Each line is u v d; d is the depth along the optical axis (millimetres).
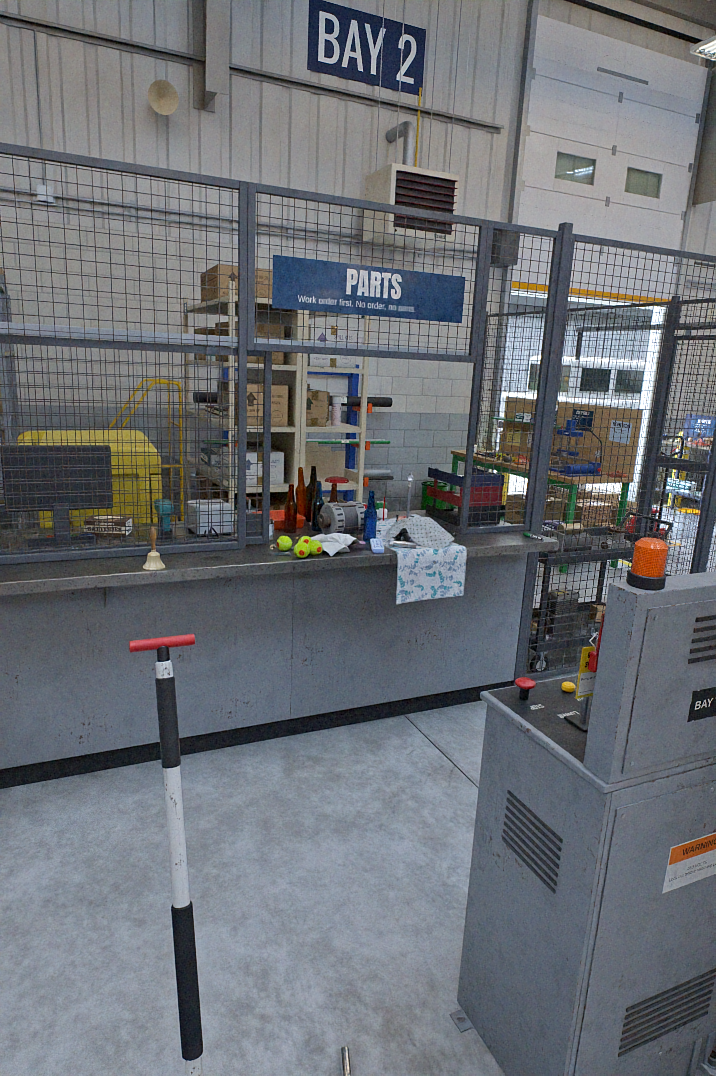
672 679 1390
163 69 6424
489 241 3154
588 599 5667
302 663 3281
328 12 6863
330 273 2879
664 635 1348
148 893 2343
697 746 1479
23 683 2771
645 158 8748
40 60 6008
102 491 2859
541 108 7990
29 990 1967
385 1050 1846
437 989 2036
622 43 8217
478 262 3160
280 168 7058
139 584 2867
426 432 8494
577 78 8086
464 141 7804
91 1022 1883
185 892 1320
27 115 6065
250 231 2715
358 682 3440
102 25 6130
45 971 2030
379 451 8293
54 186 6280
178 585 2937
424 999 2001
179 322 7003
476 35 7561
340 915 2291
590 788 1442
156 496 3490
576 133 8257
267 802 2857
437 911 2328
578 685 1462
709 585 1375
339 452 5183
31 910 2248
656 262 9223
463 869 2530
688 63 8667
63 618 2773
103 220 6512
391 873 2492
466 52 7543
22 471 2717
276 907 2311
